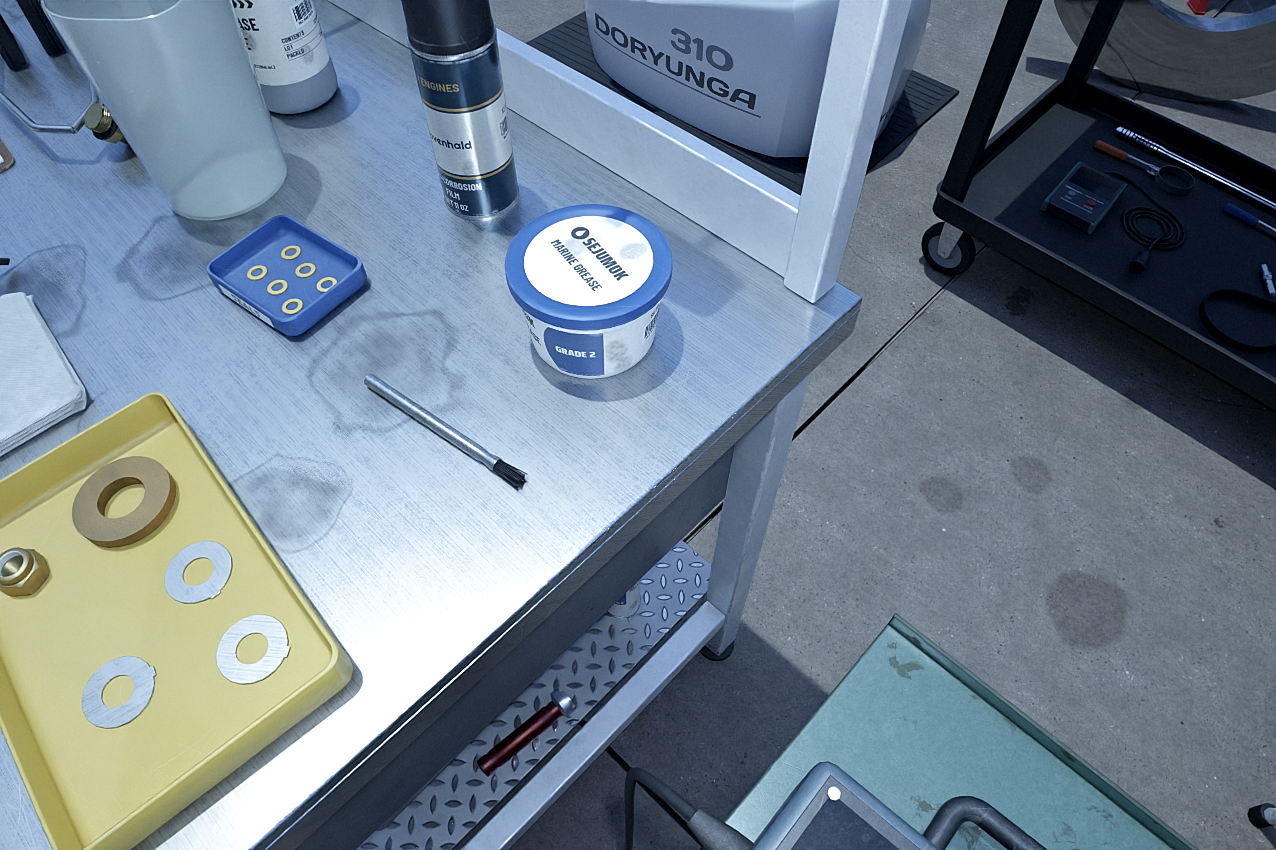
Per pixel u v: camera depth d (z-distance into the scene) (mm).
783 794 431
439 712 494
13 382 574
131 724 446
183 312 636
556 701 1014
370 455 557
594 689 1060
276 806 426
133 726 445
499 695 717
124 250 678
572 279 547
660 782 423
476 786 989
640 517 556
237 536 516
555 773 1005
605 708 1053
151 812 399
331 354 610
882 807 357
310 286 646
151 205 713
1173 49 2108
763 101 1882
